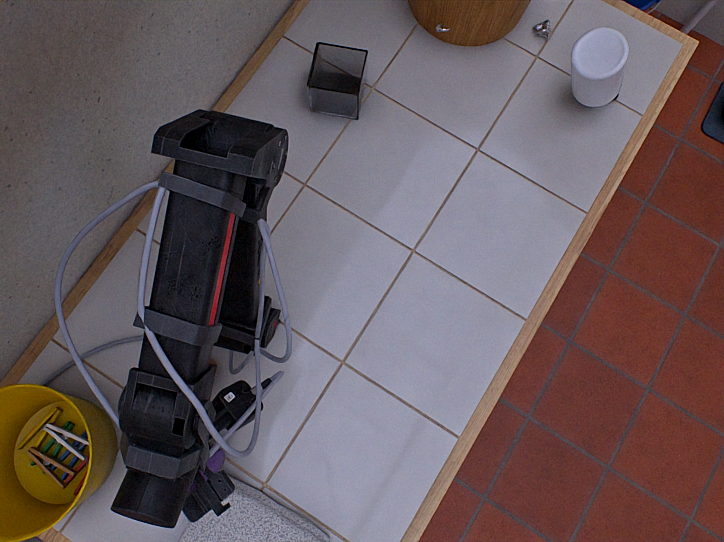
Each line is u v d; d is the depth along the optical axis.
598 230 1.653
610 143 0.887
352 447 0.777
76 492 0.744
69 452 0.756
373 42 0.919
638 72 0.916
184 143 0.502
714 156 1.714
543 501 1.482
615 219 1.662
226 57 0.854
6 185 0.603
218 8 0.766
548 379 1.554
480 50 0.920
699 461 1.513
